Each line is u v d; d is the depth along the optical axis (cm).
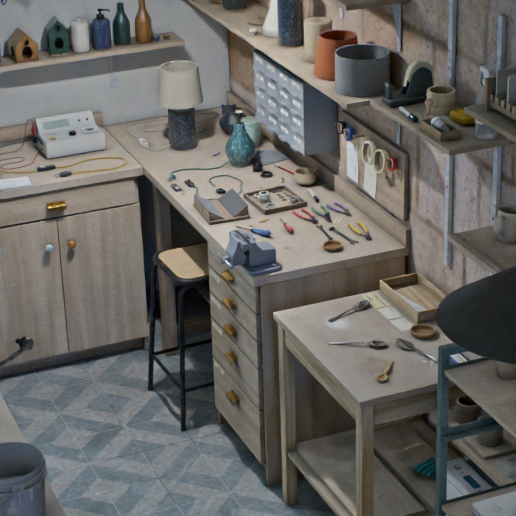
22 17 686.4
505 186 509.3
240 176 656.1
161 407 659.6
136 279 690.2
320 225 604.9
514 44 487.4
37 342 682.7
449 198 545.2
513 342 250.6
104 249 678.4
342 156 623.9
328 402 597.5
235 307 592.2
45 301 676.7
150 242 753.4
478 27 506.8
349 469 562.9
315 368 536.1
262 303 568.8
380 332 543.1
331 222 608.1
